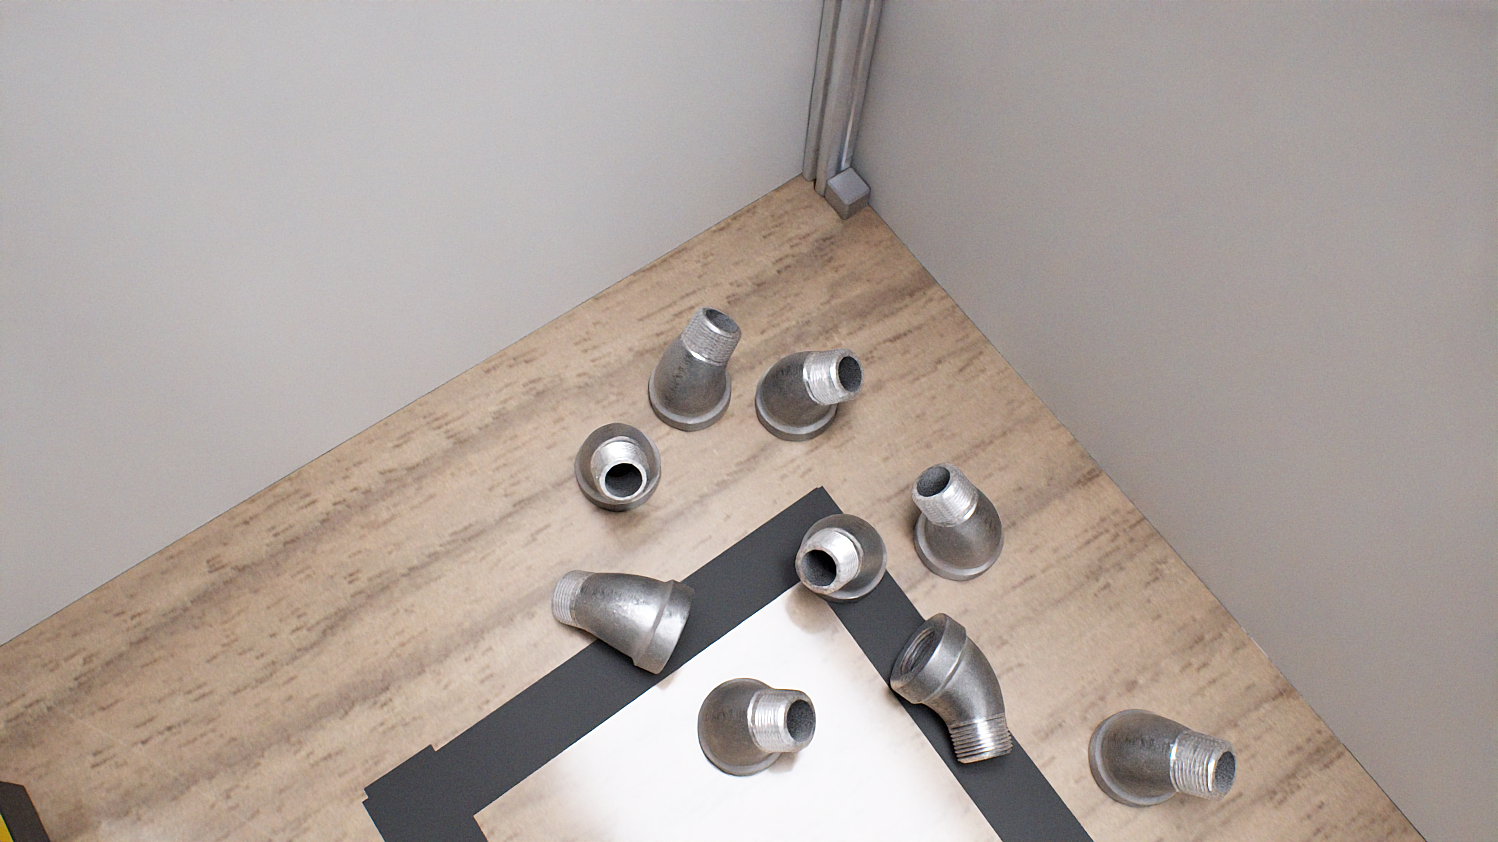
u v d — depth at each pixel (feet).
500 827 1.748
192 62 1.182
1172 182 1.451
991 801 1.785
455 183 1.600
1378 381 1.340
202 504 1.861
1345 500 1.506
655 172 1.893
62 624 1.843
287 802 1.752
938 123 1.834
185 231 1.364
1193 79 1.326
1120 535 1.958
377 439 1.982
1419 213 1.163
